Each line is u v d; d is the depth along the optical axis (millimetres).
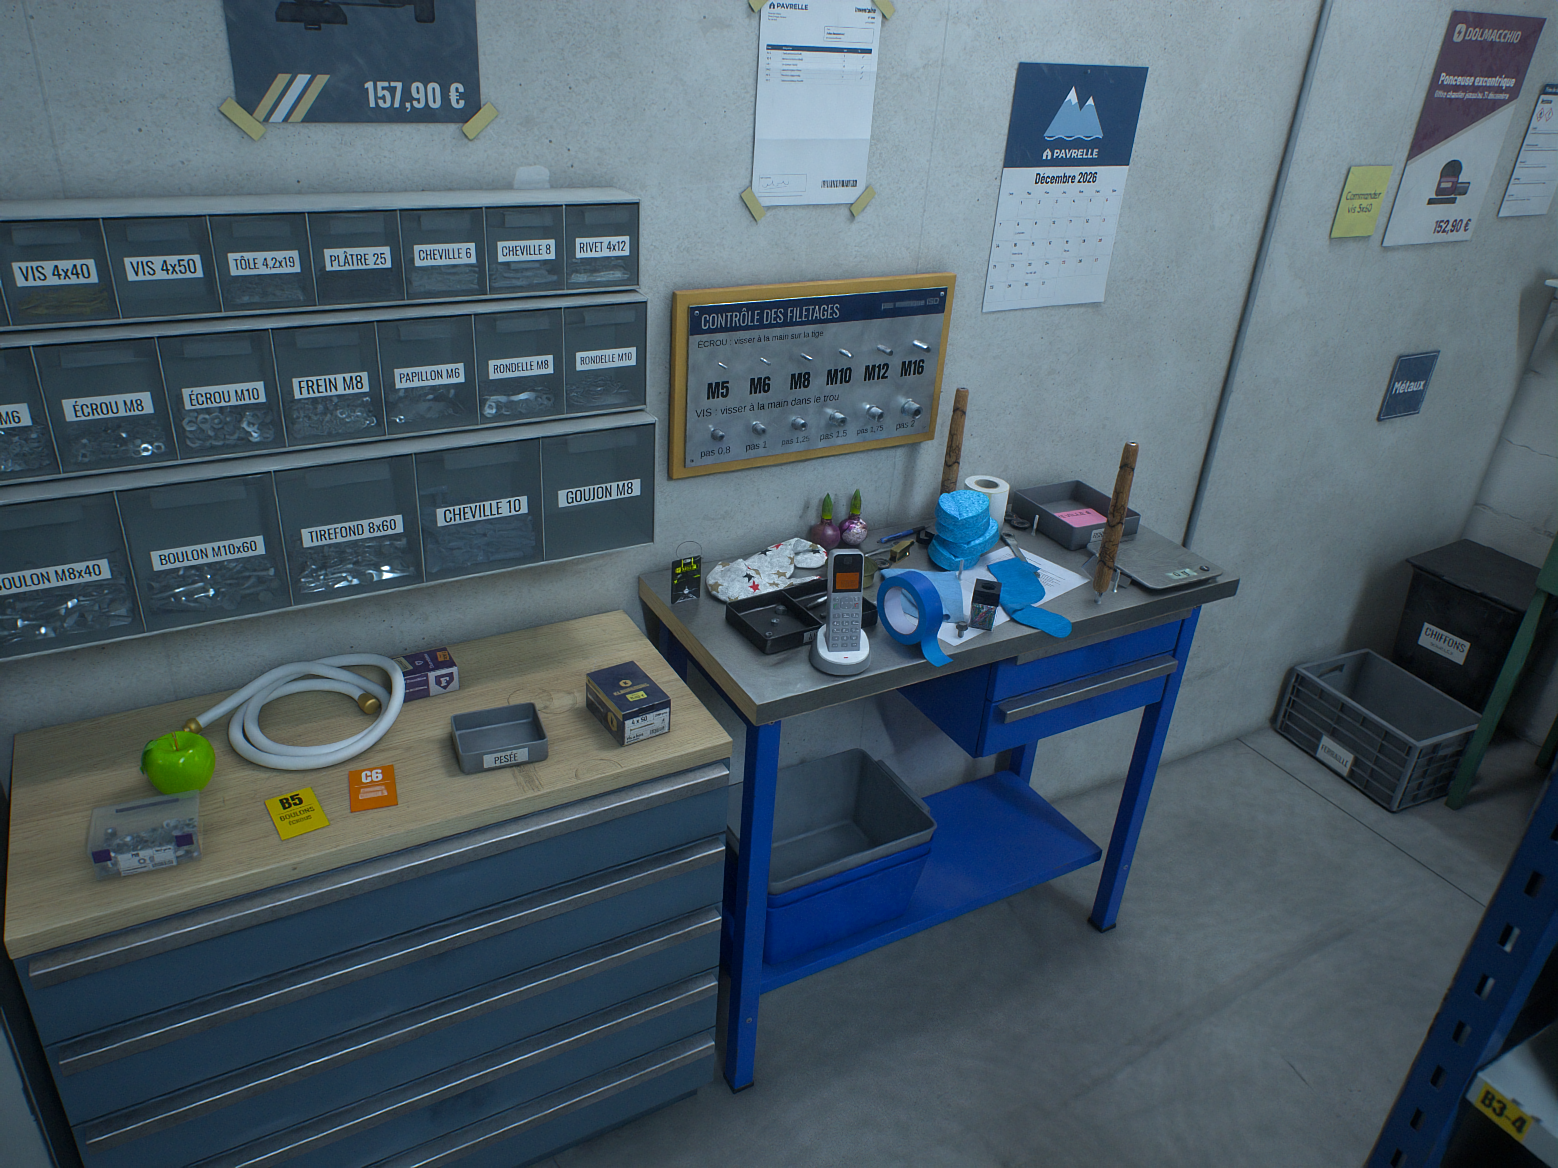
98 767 1498
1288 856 2769
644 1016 1774
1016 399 2212
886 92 1782
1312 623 3142
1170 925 2534
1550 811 771
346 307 1430
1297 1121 2102
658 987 1806
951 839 2444
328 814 1444
